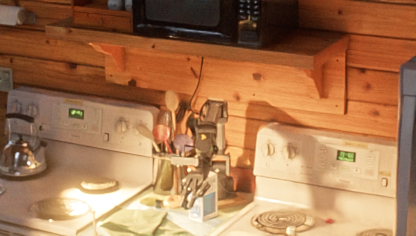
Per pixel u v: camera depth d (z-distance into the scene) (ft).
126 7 14.059
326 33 13.759
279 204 14.146
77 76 15.851
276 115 14.409
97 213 14.000
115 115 15.227
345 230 13.371
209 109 13.612
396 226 10.836
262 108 14.490
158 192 14.696
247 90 14.471
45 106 15.791
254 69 14.363
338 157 13.673
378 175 13.441
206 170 12.751
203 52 13.400
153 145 15.007
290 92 14.172
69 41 15.802
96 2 14.620
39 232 13.765
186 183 12.762
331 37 13.549
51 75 16.077
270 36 13.160
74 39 14.298
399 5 13.314
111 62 15.142
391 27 13.415
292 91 14.155
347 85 13.841
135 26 13.745
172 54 14.925
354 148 13.573
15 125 16.062
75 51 15.783
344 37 13.554
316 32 13.821
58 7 15.783
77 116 15.518
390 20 13.405
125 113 15.150
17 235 13.886
